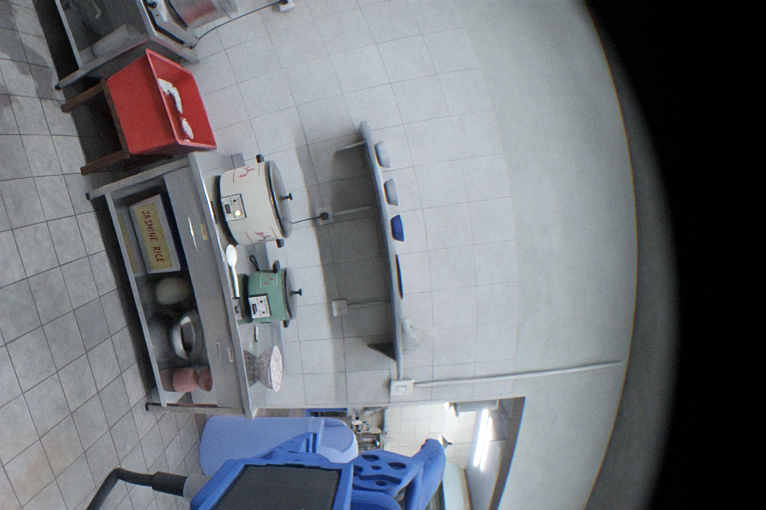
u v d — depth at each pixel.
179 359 2.095
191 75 1.729
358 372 1.738
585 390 0.809
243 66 1.591
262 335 1.844
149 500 2.029
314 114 1.478
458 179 1.134
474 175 1.072
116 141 2.099
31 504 1.418
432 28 0.932
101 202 1.927
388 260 1.369
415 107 1.154
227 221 1.507
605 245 0.624
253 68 1.565
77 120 1.849
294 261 1.802
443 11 0.853
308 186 1.631
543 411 1.020
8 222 1.468
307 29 1.318
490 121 0.925
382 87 1.219
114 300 1.930
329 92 1.390
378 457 0.091
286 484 0.073
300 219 1.712
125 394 1.931
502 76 0.793
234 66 1.618
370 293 1.591
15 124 1.530
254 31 1.477
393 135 1.275
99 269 1.862
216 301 1.594
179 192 1.531
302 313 1.858
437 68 1.005
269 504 0.067
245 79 1.614
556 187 0.776
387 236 1.273
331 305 1.743
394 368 1.599
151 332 1.897
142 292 1.868
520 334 1.082
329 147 1.495
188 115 1.825
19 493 1.382
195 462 2.477
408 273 1.435
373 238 1.504
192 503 0.109
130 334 2.007
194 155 1.422
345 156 1.461
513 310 1.091
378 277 1.542
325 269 1.710
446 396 1.427
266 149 1.693
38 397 1.506
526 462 1.108
